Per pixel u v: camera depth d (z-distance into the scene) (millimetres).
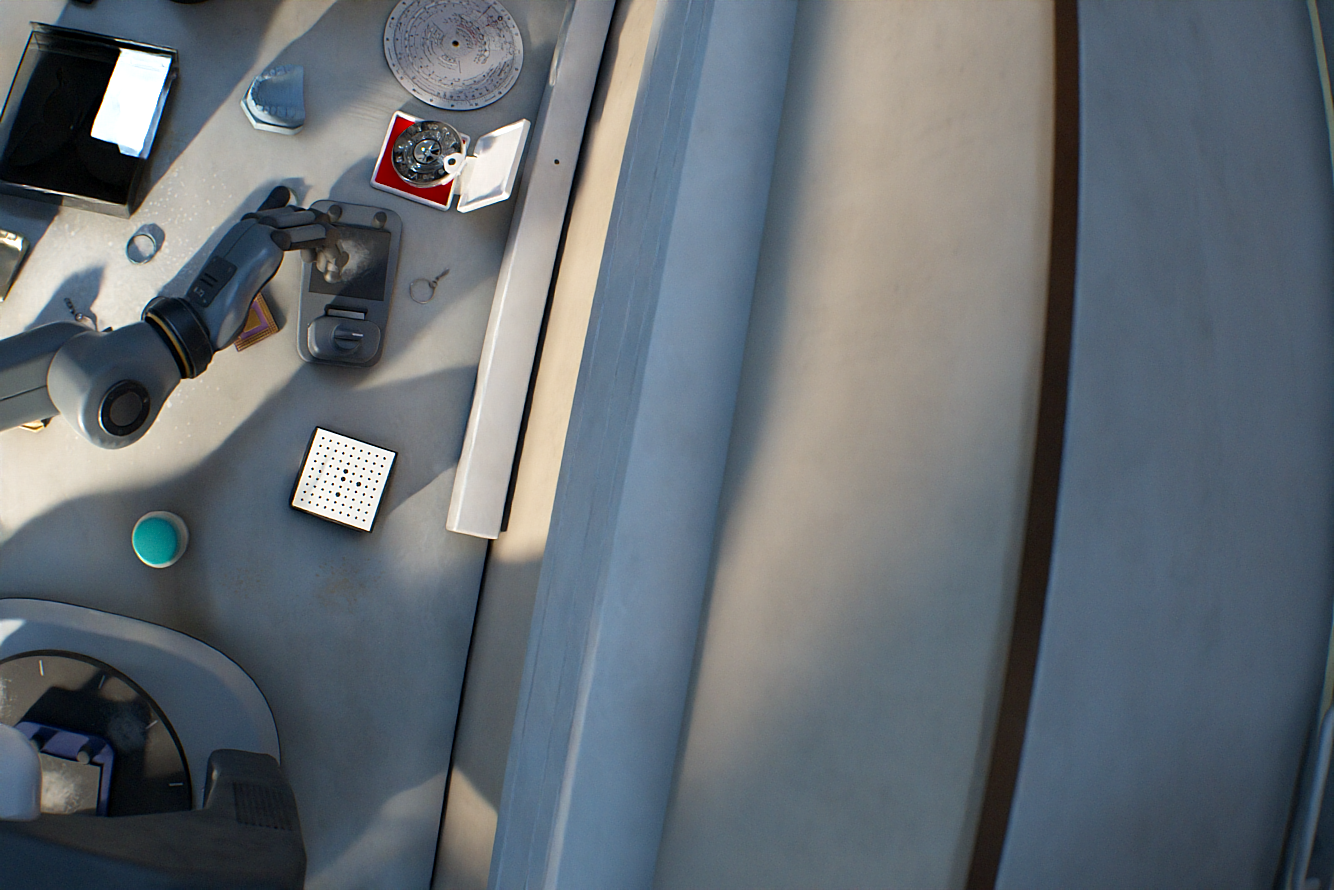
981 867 301
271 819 585
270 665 822
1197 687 348
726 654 505
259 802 616
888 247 455
